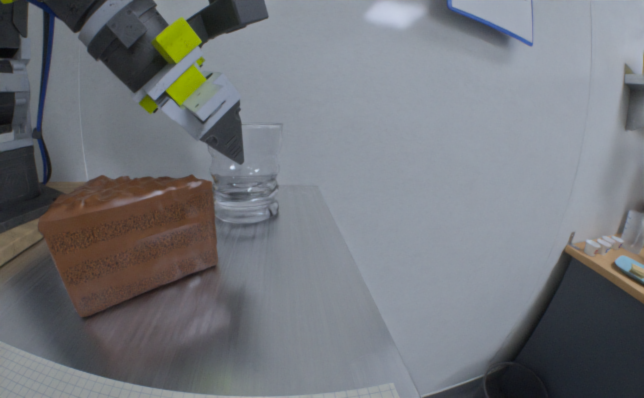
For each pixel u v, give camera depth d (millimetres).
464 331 619
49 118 288
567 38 356
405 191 430
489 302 592
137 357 90
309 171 395
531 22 308
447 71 365
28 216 161
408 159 410
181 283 148
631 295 335
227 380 90
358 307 142
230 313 130
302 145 379
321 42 329
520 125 417
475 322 613
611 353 350
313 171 396
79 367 73
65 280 90
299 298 148
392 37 337
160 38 105
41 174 316
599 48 370
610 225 633
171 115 122
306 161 389
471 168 434
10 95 139
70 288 92
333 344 115
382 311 526
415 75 362
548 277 623
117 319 108
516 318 664
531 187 476
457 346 643
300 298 148
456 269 518
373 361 105
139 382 78
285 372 97
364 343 116
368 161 402
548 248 568
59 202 95
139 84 142
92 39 105
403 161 410
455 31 341
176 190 134
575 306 517
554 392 499
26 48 146
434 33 340
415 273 500
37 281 113
